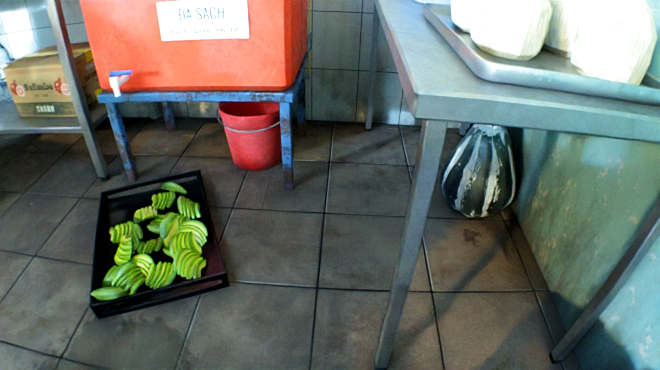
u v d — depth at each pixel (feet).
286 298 3.026
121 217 3.674
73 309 2.737
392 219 3.870
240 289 3.075
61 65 3.658
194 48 3.234
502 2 1.437
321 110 5.534
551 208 3.189
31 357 2.316
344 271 3.287
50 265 3.096
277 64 3.322
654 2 1.808
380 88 5.288
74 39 4.865
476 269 3.322
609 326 2.203
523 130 3.823
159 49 3.236
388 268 3.327
